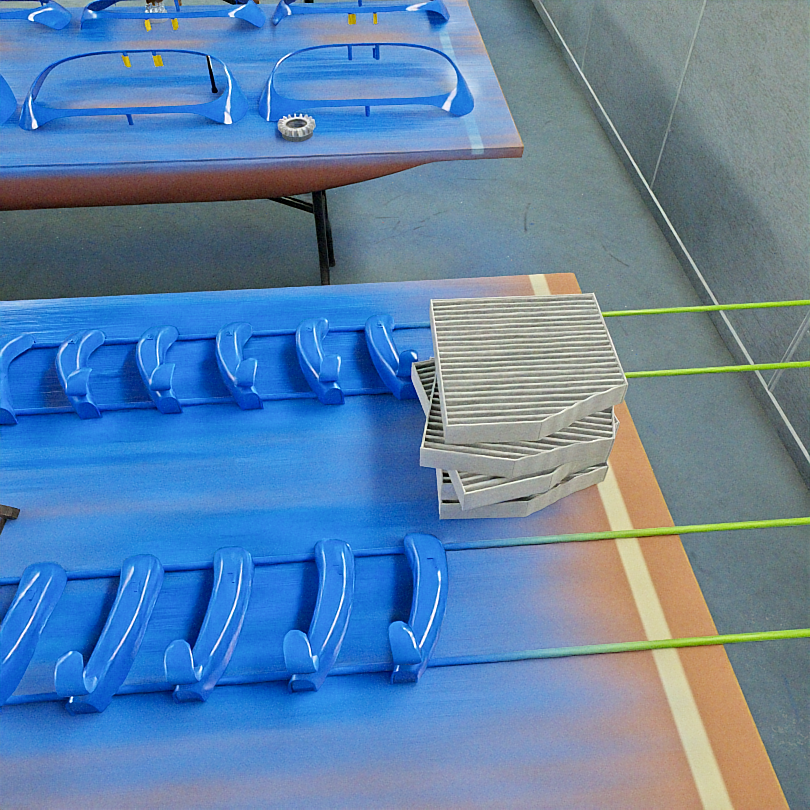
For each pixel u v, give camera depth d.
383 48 1.681
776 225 1.836
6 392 0.889
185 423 0.889
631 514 0.799
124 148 1.356
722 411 1.924
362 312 1.035
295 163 1.351
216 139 1.382
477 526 0.787
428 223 2.532
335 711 0.653
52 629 0.706
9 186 1.335
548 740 0.637
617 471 0.840
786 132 1.774
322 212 1.751
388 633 0.703
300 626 0.708
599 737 0.639
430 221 2.541
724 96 2.053
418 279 2.314
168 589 0.735
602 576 0.746
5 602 0.726
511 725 0.645
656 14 2.467
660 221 2.501
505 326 0.807
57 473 0.836
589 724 0.646
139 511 0.800
